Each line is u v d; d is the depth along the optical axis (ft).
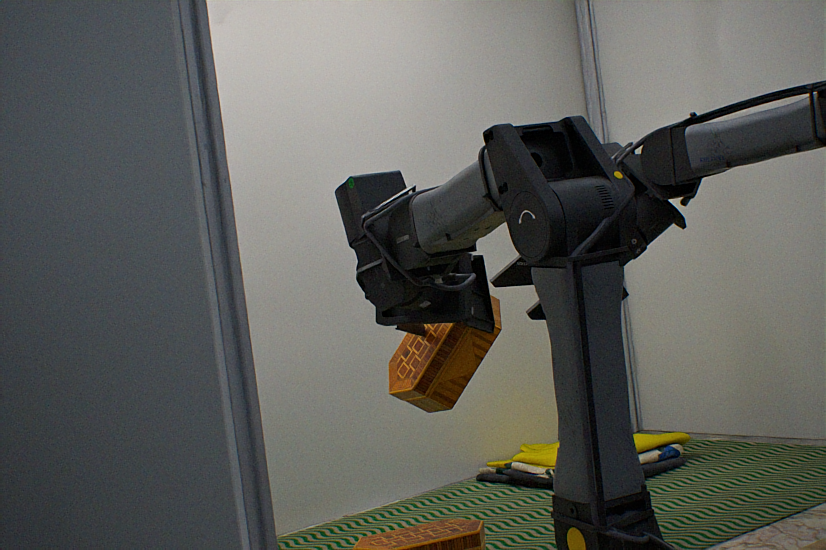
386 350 7.168
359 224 5.066
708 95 7.572
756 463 6.986
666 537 5.877
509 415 7.647
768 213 7.403
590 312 4.203
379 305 5.110
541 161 4.404
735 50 7.421
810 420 7.379
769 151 5.493
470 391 7.489
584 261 4.176
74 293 3.403
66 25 3.280
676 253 7.846
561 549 4.372
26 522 3.717
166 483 3.223
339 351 6.996
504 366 7.637
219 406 3.039
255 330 6.711
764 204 7.413
